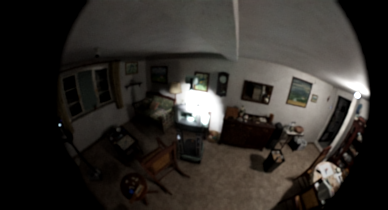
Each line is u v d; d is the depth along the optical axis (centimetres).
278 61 139.1
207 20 23.8
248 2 22.8
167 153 95.7
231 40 44.4
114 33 35.9
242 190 103.8
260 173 135.6
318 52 34.3
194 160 154.7
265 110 208.5
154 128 243.6
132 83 237.0
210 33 36.9
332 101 123.6
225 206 75.1
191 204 75.3
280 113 198.1
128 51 127.1
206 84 231.1
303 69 120.0
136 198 36.1
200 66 222.6
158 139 137.4
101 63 112.5
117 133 130.5
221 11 17.6
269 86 188.1
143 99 287.5
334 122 121.4
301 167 114.5
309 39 28.1
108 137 106.7
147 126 243.1
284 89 179.6
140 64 252.7
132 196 34.5
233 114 208.5
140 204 43.7
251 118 205.4
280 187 89.1
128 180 53.2
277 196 72.2
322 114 148.7
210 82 228.0
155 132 228.7
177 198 81.0
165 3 12.6
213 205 77.2
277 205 53.5
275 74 177.7
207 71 221.7
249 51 124.4
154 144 186.8
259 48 93.6
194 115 157.0
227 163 168.8
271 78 183.3
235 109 215.7
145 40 80.8
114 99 174.7
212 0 13.1
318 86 139.9
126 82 212.3
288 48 59.7
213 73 219.2
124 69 194.6
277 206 51.4
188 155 156.6
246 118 190.3
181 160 163.7
